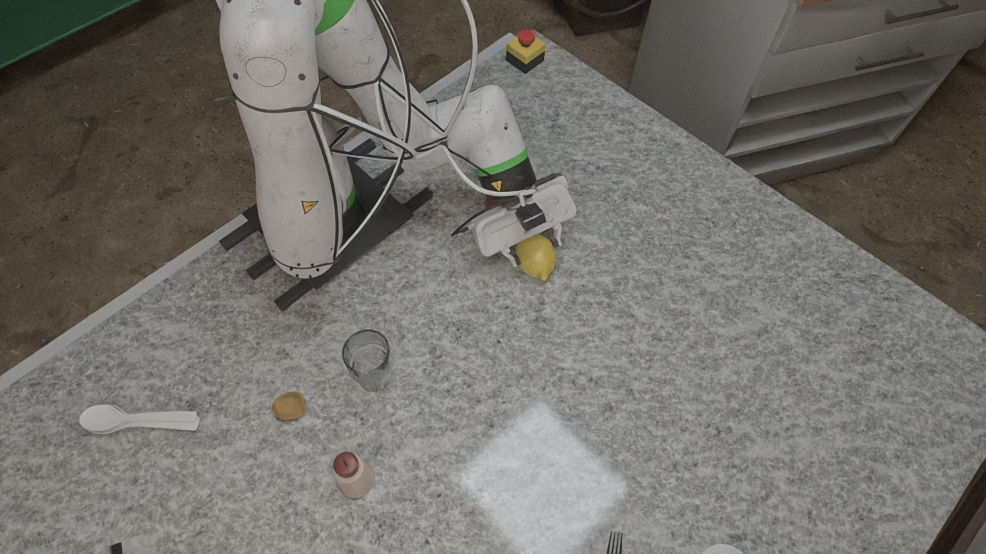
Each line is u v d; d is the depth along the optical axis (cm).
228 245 132.4
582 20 276.6
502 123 113.4
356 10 91.1
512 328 125.0
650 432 115.0
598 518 107.6
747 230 136.9
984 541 116.8
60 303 216.0
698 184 143.0
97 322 125.4
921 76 210.4
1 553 104.3
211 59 274.9
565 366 121.1
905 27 179.2
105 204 236.6
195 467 111.3
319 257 105.1
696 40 207.2
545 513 108.0
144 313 126.1
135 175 243.4
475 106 112.4
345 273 130.9
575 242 135.1
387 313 126.4
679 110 228.8
